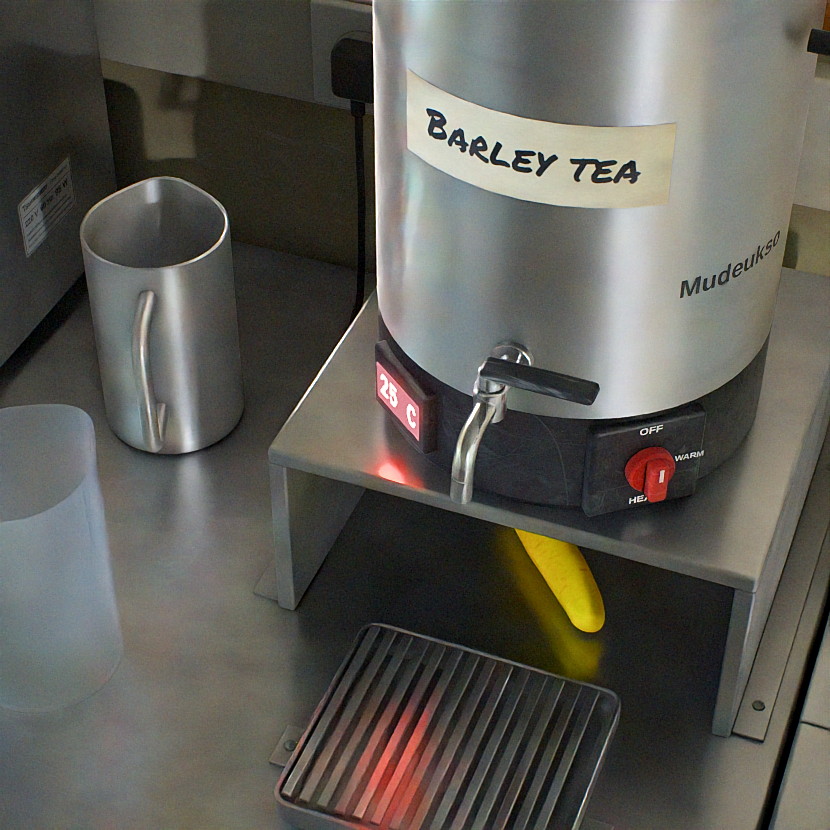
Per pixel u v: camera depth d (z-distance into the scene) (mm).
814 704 1078
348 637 1144
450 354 985
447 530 1217
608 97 846
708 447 1029
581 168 872
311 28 1275
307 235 1442
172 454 1273
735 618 1016
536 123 861
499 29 837
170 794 1051
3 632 1146
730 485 1049
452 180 910
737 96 864
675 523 1025
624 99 846
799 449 1073
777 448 1073
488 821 1033
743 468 1060
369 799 1020
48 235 1344
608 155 866
